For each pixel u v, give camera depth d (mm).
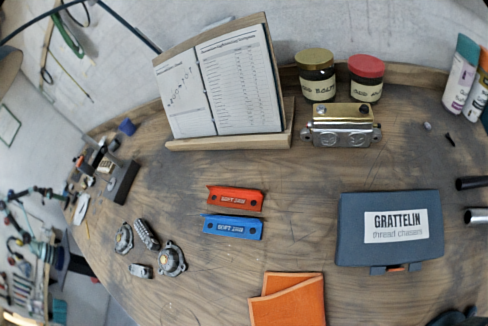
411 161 218
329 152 298
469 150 147
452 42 116
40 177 812
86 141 381
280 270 231
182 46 326
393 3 153
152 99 648
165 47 416
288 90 429
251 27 249
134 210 425
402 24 182
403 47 227
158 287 281
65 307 620
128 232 378
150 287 286
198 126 419
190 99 385
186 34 372
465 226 110
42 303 445
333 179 271
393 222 164
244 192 305
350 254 172
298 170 305
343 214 201
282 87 445
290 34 324
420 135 227
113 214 461
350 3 207
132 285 302
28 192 478
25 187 654
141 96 641
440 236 117
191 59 327
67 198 754
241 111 350
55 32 283
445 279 97
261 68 287
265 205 296
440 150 192
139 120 746
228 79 322
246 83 314
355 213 194
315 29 293
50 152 908
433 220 133
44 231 735
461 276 75
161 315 244
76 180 848
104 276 346
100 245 417
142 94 629
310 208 263
